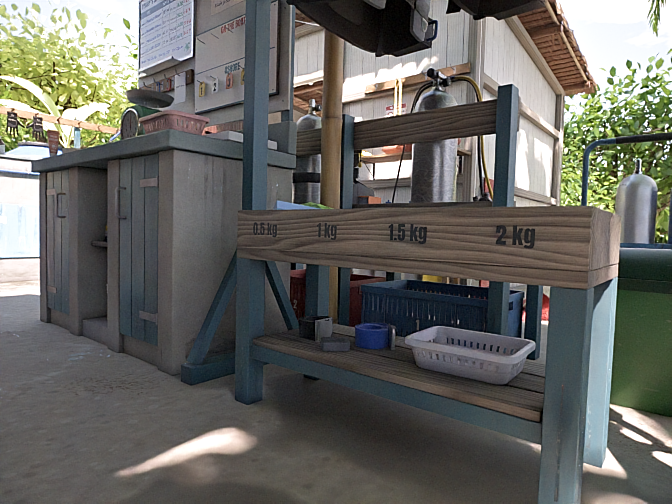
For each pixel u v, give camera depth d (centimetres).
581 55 475.0
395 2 145.8
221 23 217.1
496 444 110.1
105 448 102.6
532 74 461.3
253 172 160.6
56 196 207.6
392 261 97.9
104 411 123.1
